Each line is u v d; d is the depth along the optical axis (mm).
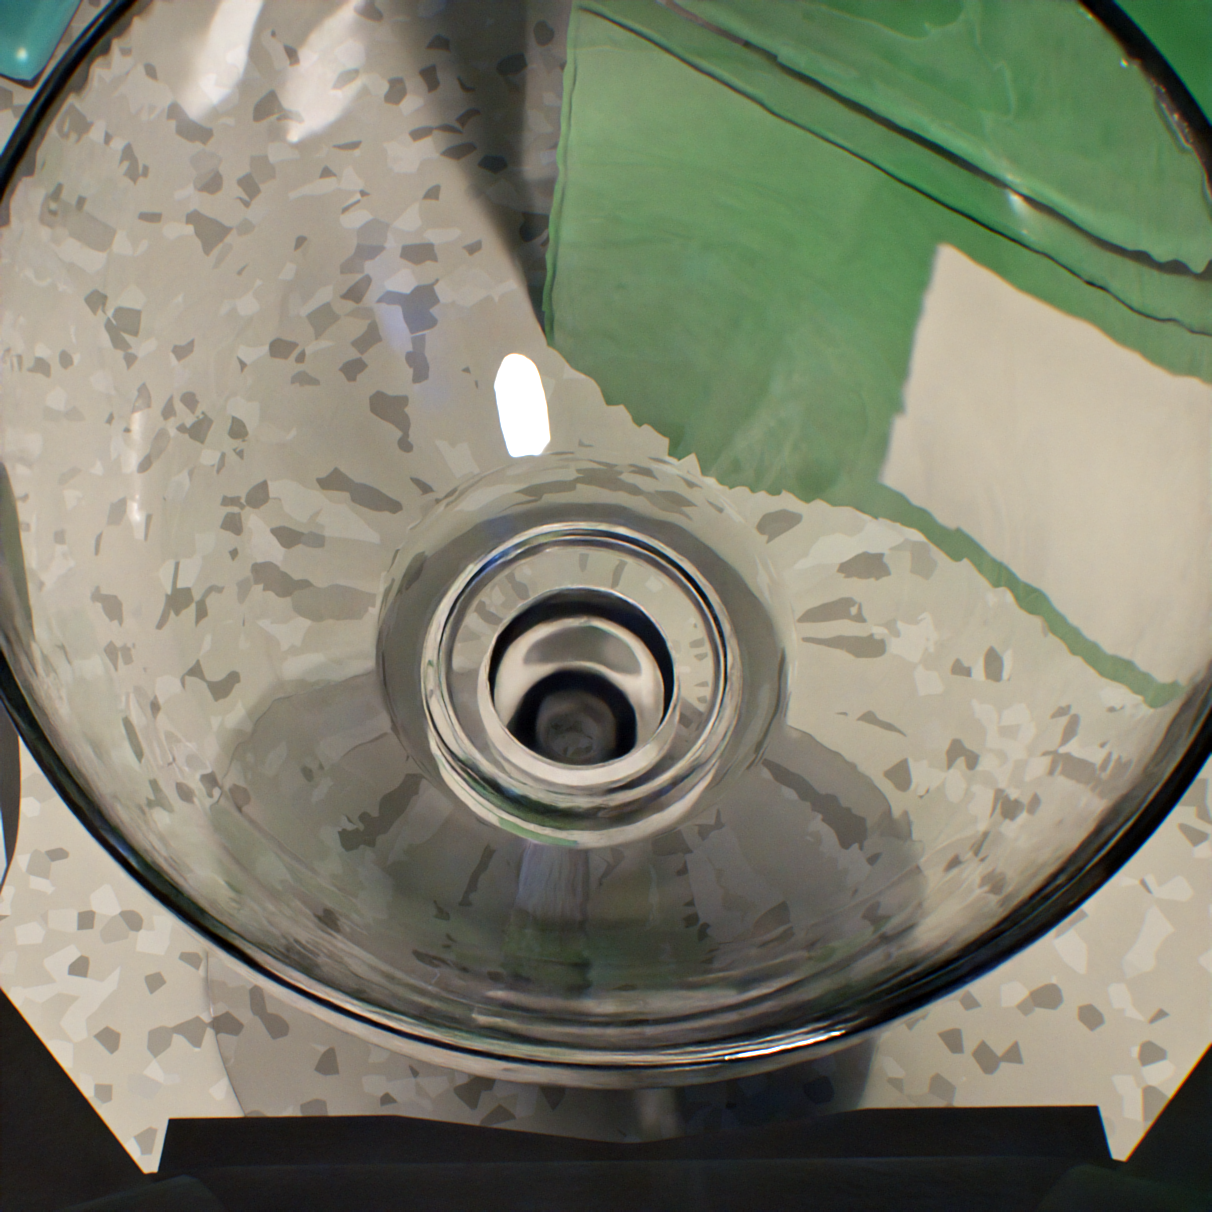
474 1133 114
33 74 312
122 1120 292
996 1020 293
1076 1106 114
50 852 298
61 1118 103
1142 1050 292
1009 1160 110
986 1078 292
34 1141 102
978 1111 114
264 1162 113
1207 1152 98
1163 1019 293
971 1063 292
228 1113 292
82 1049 293
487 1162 112
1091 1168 94
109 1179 99
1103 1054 292
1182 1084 102
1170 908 295
